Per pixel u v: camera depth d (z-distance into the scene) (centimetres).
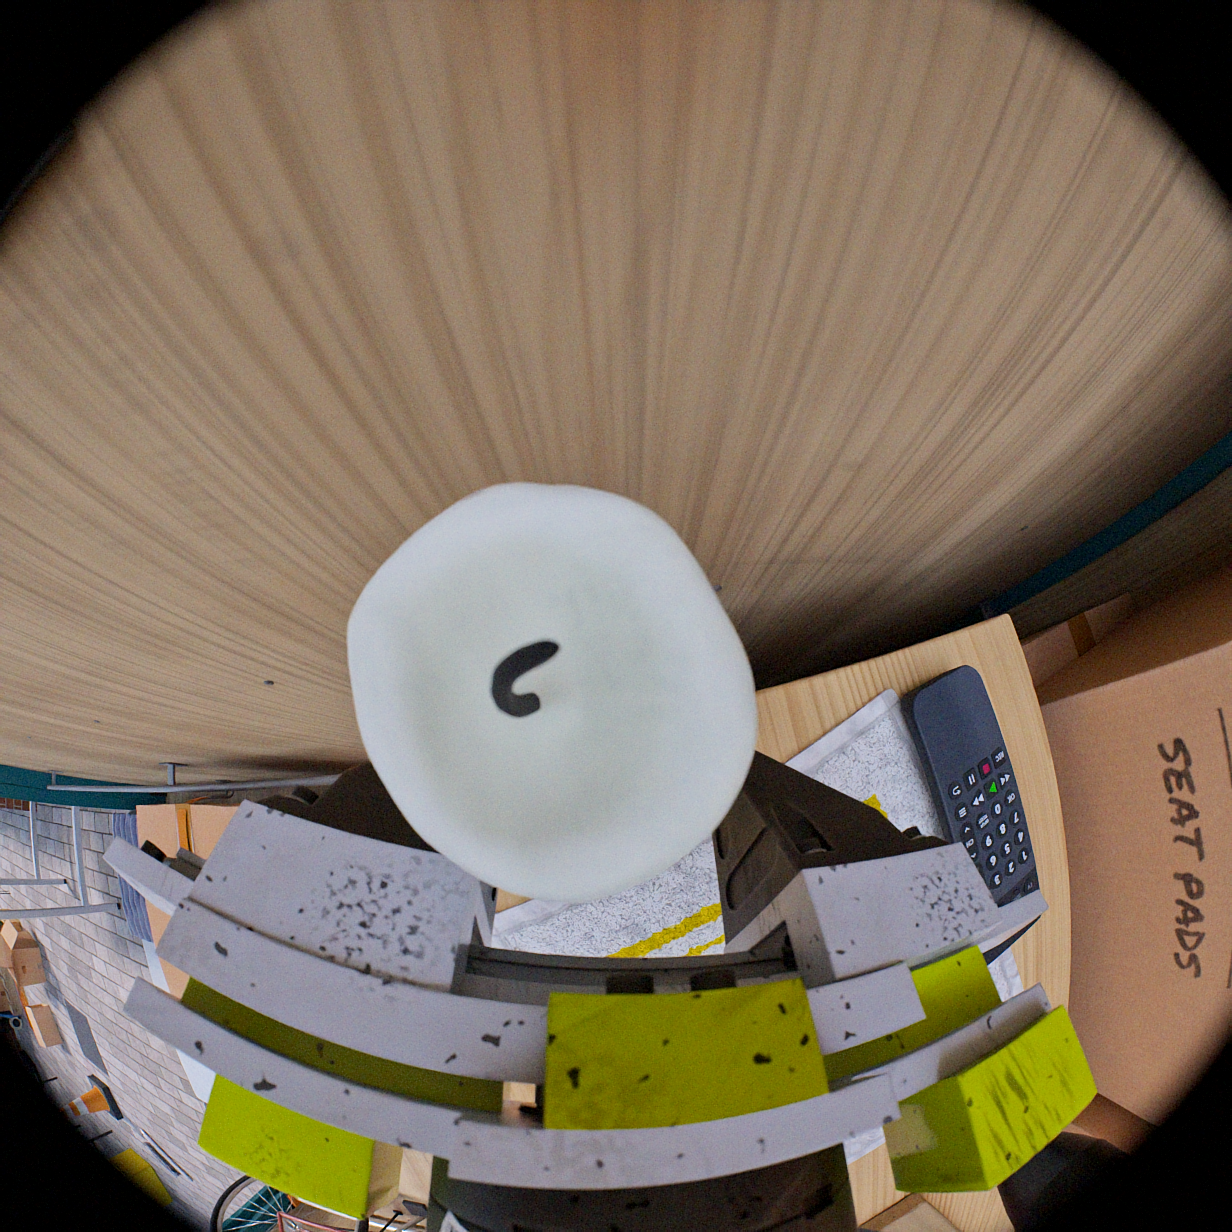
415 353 7.6
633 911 16.9
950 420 12.7
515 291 6.9
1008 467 16.6
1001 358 9.4
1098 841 15.0
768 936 6.4
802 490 16.4
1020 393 11.0
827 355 9.7
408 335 7.1
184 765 51.8
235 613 14.8
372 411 8.7
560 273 6.7
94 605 9.9
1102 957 11.7
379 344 7.1
